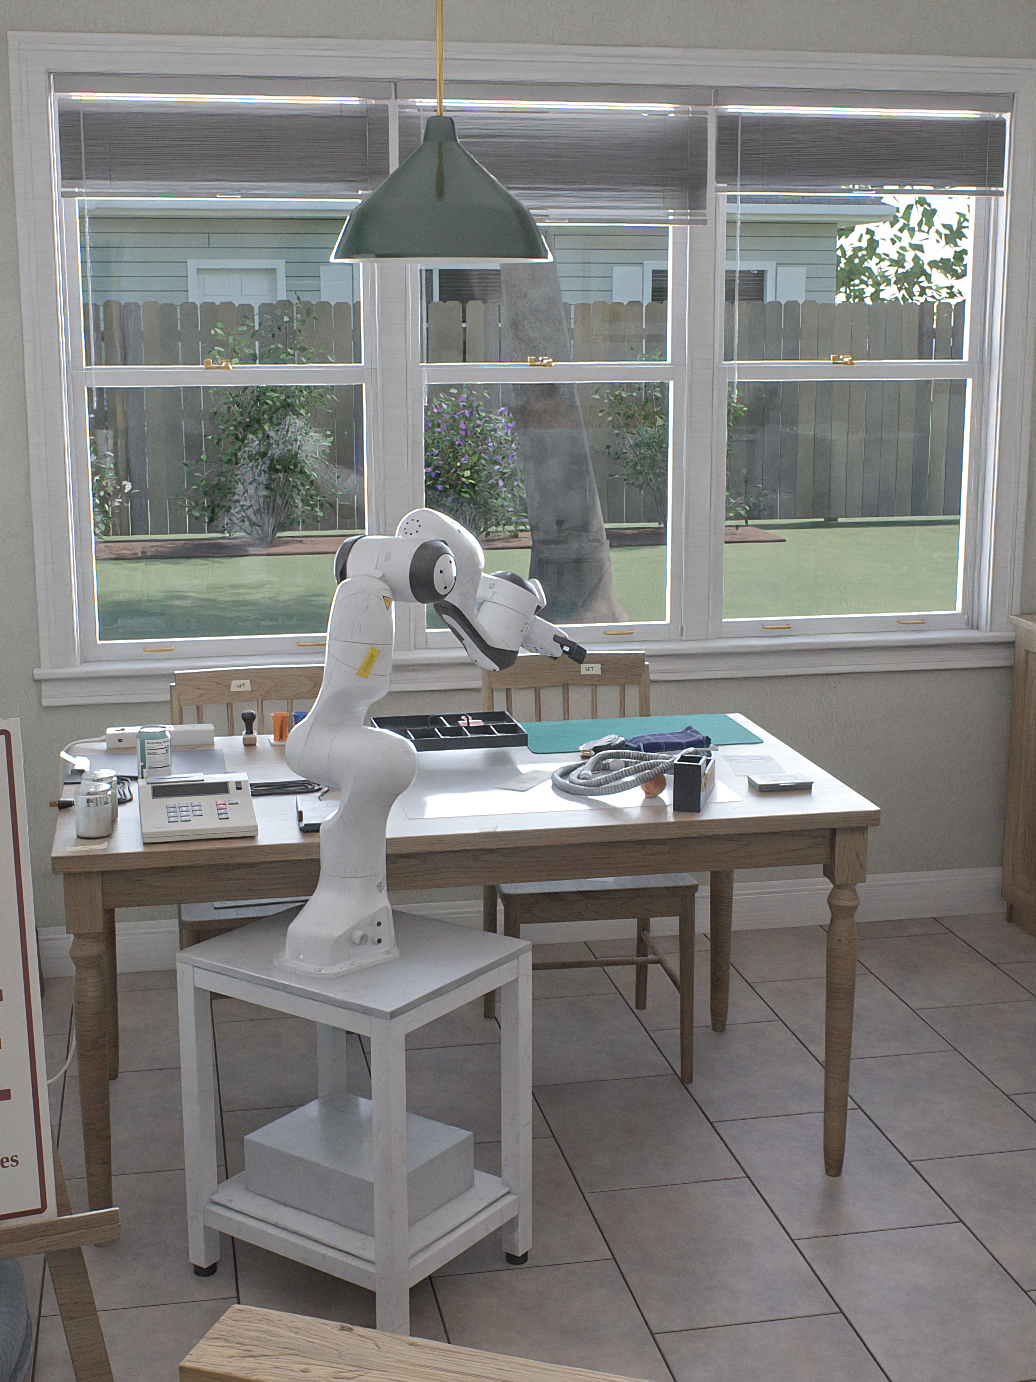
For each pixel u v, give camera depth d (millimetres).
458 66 4376
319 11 4302
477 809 3378
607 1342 2979
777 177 4589
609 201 4520
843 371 4791
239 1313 2119
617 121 4480
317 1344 2057
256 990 2981
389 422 4578
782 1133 3740
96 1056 3201
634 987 4555
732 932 4958
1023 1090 3942
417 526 3103
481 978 3016
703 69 4490
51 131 4239
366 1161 3071
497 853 3288
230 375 4488
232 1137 3727
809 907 5000
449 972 2980
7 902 1986
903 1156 3639
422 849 3217
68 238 4383
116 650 4568
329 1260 2989
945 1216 3392
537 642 3547
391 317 4527
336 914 2999
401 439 4592
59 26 4198
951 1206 3430
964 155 4664
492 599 3382
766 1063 4090
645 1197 3470
